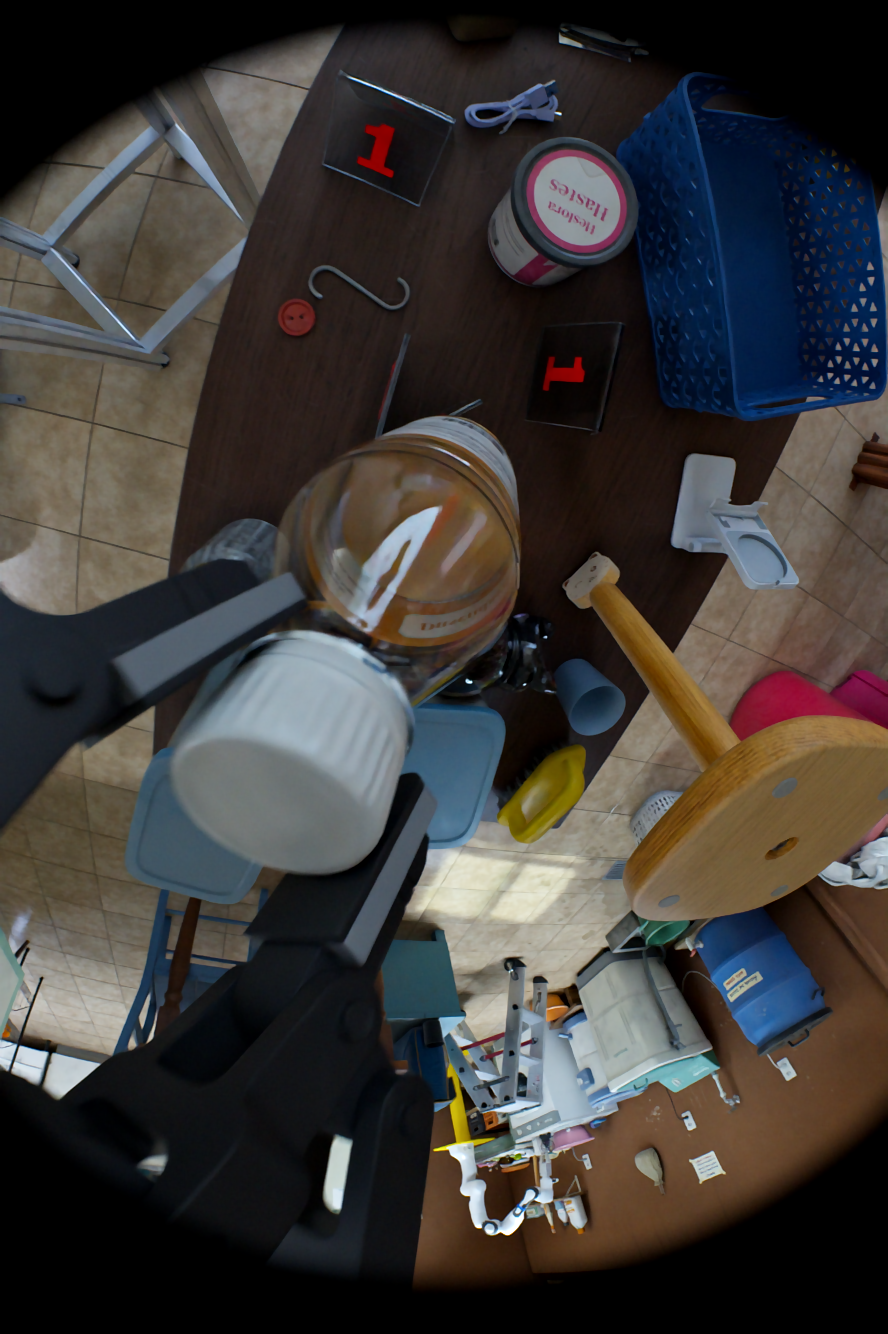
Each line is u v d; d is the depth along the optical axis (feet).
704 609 4.901
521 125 0.875
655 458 1.417
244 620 0.203
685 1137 6.634
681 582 1.668
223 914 6.078
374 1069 0.178
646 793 6.291
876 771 0.568
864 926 5.582
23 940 5.896
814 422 4.004
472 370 1.206
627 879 0.712
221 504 1.260
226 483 1.235
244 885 1.168
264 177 2.405
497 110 0.841
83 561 3.486
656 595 1.676
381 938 0.218
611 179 0.769
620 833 6.657
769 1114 5.489
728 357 0.949
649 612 1.708
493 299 1.117
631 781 6.088
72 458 3.078
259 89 2.030
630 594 1.654
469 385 1.225
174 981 4.108
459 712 1.348
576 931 8.056
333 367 1.141
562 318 1.166
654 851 0.648
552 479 1.400
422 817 0.264
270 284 1.004
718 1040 7.108
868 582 5.221
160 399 3.042
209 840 1.073
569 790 1.734
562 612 1.640
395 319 1.106
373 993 0.180
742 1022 5.706
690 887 0.689
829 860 0.736
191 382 3.036
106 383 2.883
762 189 0.983
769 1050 5.296
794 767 0.524
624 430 1.356
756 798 0.553
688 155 0.719
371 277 1.041
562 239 0.833
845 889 6.109
